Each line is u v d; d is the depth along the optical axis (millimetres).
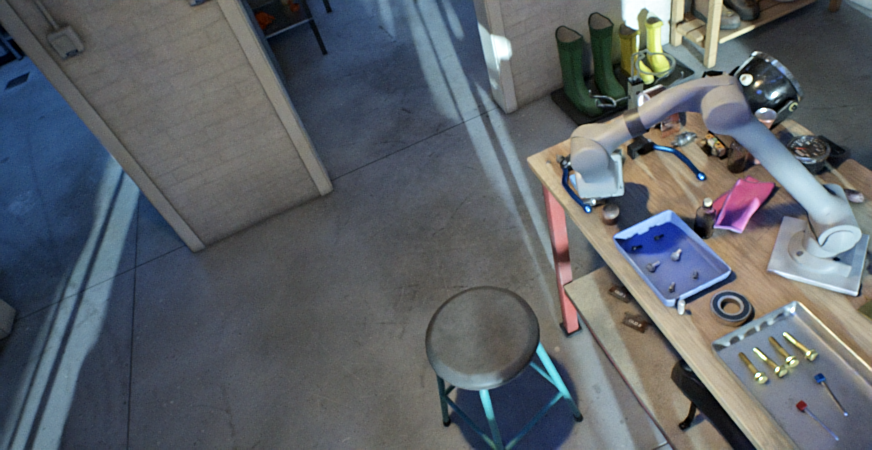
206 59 2271
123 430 2200
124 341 2521
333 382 2128
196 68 2279
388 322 2256
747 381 989
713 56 2811
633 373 1571
